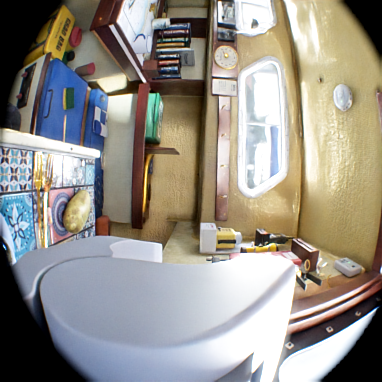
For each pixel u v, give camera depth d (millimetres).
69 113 708
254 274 51
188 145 1412
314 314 338
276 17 921
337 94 613
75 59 889
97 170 1054
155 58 1036
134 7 637
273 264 61
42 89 506
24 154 202
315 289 448
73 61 889
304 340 297
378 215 434
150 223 1349
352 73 528
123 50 685
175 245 863
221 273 52
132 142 1141
